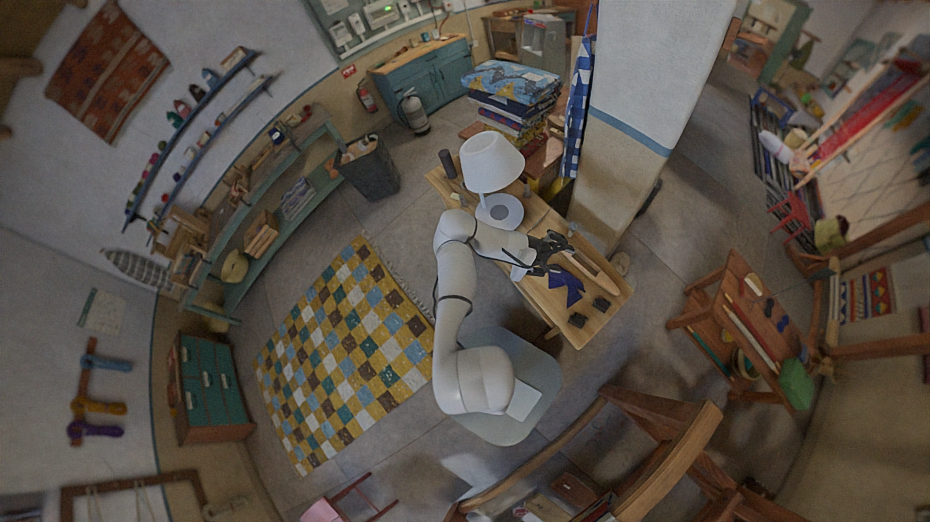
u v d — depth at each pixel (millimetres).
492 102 852
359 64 1648
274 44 975
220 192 1414
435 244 514
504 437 802
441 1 1516
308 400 1307
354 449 1121
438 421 1136
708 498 419
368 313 1487
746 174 1184
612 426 909
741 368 603
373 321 1457
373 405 1228
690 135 1512
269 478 1036
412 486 970
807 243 700
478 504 800
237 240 1829
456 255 425
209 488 552
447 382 268
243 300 1901
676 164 1425
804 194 818
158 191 847
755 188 1106
